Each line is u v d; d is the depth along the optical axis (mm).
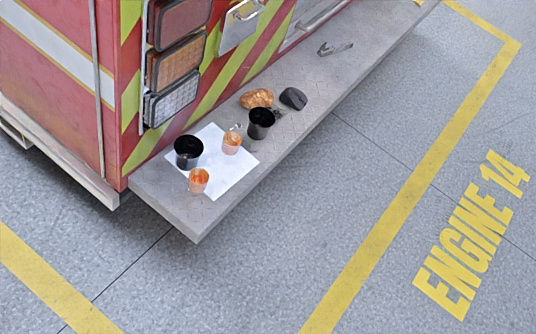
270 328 1876
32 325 1676
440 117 2800
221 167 1551
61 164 1541
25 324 1673
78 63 1154
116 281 1830
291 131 1710
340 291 2035
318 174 2350
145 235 1959
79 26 1057
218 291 1906
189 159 1441
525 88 3164
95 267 1839
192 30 1154
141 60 1104
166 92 1250
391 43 2137
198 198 1469
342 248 2153
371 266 2139
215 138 1609
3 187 1924
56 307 1727
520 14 3676
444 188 2503
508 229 2456
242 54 1582
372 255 2171
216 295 1895
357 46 2067
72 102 1301
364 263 2138
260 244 2064
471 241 2355
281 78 1845
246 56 1620
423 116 2769
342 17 2154
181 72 1240
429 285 2158
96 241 1896
